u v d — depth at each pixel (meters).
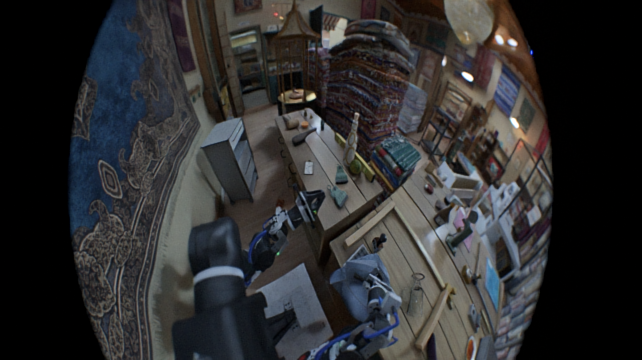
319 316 0.627
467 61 1.653
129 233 0.187
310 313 0.631
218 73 2.229
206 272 0.129
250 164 1.604
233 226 0.198
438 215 0.563
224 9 1.700
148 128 0.371
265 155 2.278
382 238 0.449
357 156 0.773
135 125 0.252
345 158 0.772
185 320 0.073
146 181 0.356
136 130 0.265
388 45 0.848
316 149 0.896
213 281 0.127
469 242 0.445
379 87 0.974
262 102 4.189
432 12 2.003
